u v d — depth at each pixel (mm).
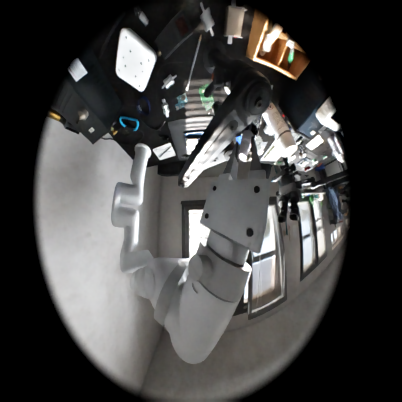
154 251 893
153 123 314
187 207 1061
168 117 302
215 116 97
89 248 209
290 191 255
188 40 89
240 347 409
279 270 665
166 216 1082
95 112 105
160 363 317
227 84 73
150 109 254
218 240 76
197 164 172
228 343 497
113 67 90
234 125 88
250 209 63
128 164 527
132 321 337
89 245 212
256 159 82
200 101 248
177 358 392
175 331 52
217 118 93
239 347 413
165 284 85
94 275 203
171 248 989
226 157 189
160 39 70
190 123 336
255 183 65
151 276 95
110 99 140
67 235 118
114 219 275
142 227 709
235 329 630
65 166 112
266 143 363
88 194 228
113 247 361
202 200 1070
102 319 159
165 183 1186
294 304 468
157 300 71
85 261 176
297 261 676
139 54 85
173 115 297
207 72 160
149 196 868
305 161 329
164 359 363
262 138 347
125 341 215
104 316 176
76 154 152
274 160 477
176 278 95
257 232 52
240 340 483
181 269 117
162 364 313
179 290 83
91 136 147
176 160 583
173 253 973
